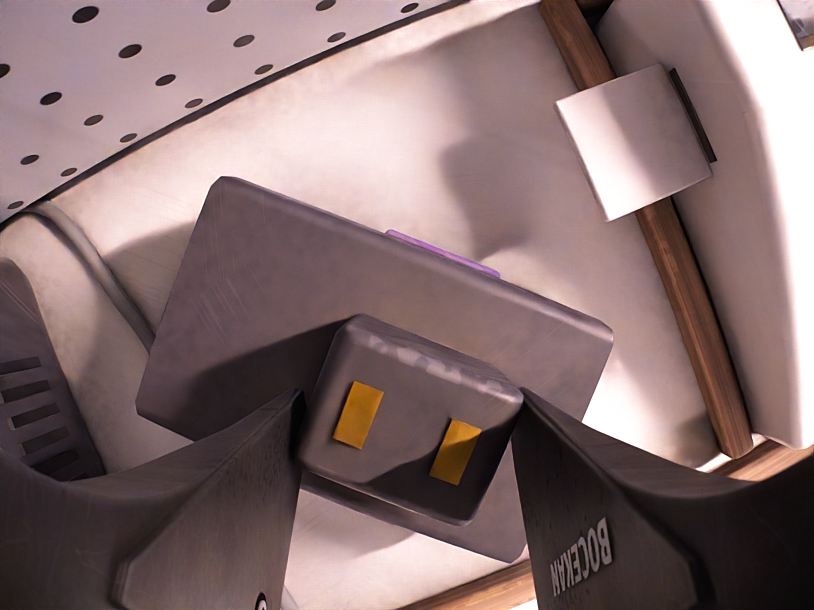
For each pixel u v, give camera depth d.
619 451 0.089
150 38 0.140
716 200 0.177
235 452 0.092
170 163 0.219
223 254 0.164
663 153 0.173
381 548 0.222
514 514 0.165
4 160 0.159
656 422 0.218
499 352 0.164
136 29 0.133
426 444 0.120
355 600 0.222
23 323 0.201
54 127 0.158
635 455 0.087
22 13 0.103
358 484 0.121
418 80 0.217
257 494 0.101
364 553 0.222
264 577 0.105
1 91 0.125
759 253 0.164
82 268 0.221
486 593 0.208
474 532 0.165
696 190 0.188
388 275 0.164
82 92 0.148
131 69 0.151
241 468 0.092
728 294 0.194
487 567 0.221
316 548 0.222
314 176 0.218
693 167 0.172
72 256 0.221
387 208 0.218
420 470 0.121
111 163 0.220
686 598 0.053
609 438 0.096
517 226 0.217
